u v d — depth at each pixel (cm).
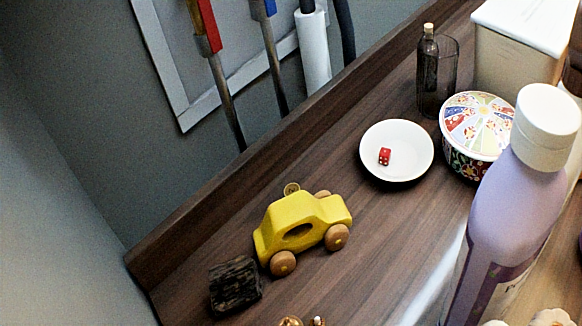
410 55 64.0
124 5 36.1
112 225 45.3
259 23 49.4
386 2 68.1
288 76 57.7
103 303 24.8
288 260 38.4
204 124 50.1
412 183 44.5
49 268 18.1
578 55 19.4
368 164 45.7
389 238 40.1
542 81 37.2
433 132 49.5
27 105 30.6
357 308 35.5
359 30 65.6
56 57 32.8
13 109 25.1
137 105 41.9
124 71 39.1
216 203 44.8
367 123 54.1
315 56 52.5
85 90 36.5
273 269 38.4
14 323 11.4
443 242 37.8
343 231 38.9
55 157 33.3
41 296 15.2
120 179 43.8
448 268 35.5
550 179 16.3
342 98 54.6
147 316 37.2
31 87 31.9
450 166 44.6
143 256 39.8
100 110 38.7
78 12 32.8
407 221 40.9
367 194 45.1
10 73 28.5
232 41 47.5
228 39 47.0
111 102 39.3
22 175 20.9
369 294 36.2
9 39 28.5
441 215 40.2
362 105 57.3
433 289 34.5
